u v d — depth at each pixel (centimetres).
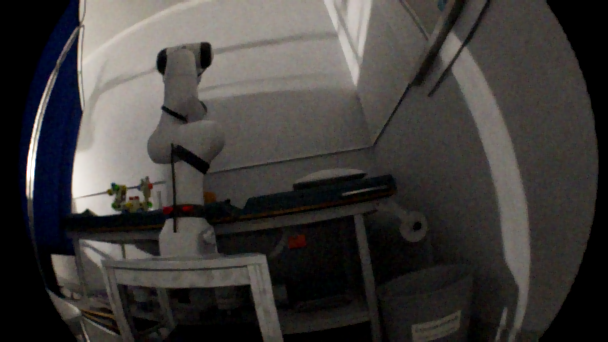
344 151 155.6
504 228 45.6
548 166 29.1
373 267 136.0
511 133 40.9
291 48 181.2
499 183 47.7
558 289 17.6
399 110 105.6
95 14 140.8
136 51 192.2
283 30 187.7
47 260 71.4
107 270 35.2
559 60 17.5
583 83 9.9
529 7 18.9
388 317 50.0
